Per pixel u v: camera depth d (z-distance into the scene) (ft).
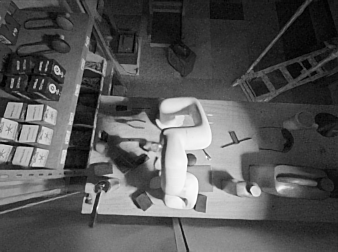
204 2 7.740
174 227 2.367
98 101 4.141
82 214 2.933
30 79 2.572
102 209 2.587
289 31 7.357
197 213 2.596
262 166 2.393
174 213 2.590
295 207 2.645
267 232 2.403
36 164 2.280
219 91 6.473
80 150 3.896
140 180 2.716
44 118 2.376
